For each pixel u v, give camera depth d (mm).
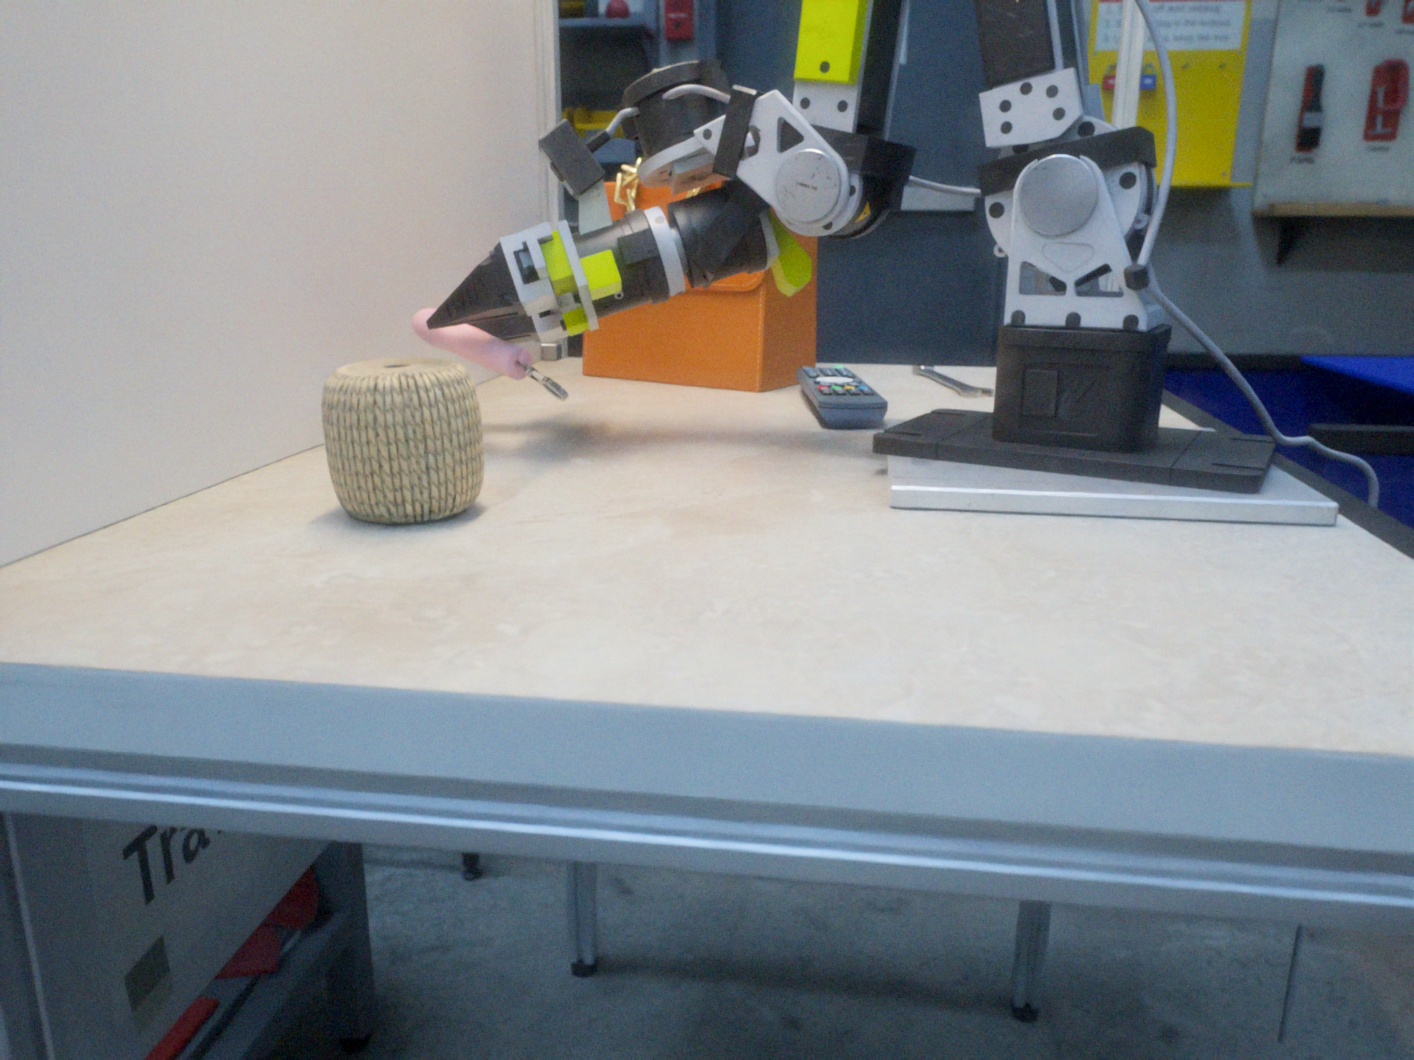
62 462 499
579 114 3305
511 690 347
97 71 510
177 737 365
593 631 398
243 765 376
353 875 1220
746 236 712
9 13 458
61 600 427
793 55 3463
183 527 531
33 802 392
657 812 358
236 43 617
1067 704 340
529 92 1126
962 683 355
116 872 803
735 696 344
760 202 702
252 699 357
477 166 991
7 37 457
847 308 3645
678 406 902
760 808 352
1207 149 3243
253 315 646
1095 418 611
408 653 376
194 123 583
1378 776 311
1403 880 336
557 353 1200
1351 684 357
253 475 642
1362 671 367
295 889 1188
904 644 388
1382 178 3201
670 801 356
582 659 372
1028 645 388
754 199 702
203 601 427
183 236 578
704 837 361
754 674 361
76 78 497
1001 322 3438
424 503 531
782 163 665
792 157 658
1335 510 544
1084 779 323
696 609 422
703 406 903
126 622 404
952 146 3477
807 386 881
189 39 576
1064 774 324
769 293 969
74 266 501
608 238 709
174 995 882
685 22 3288
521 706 344
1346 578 466
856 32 630
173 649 378
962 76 3421
